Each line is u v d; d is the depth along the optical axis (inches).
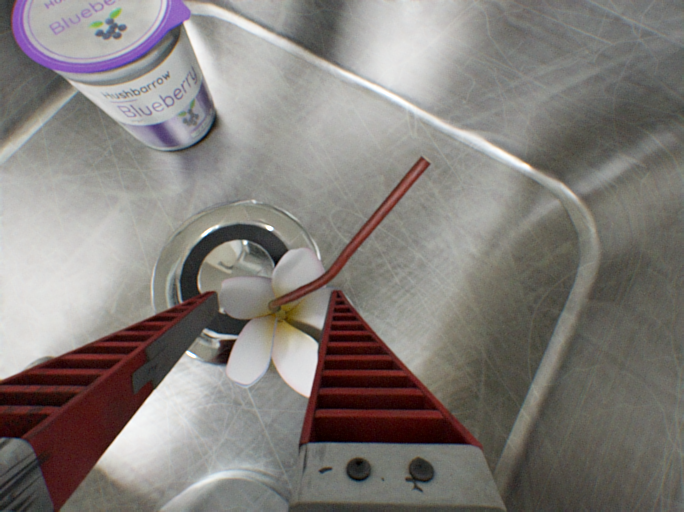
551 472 5.41
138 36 5.46
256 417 6.41
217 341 6.74
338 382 3.62
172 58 6.01
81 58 5.34
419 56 7.27
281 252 7.33
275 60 8.80
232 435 6.32
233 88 8.53
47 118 8.16
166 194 7.67
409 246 7.44
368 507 2.20
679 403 4.27
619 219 6.97
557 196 7.85
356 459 2.47
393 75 8.03
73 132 8.07
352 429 3.00
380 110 8.43
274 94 8.50
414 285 7.20
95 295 7.00
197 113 7.39
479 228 7.59
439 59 7.08
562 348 6.76
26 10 5.60
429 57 7.17
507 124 7.47
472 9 5.99
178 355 4.98
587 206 7.60
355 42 7.85
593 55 5.58
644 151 6.19
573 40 5.56
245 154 8.00
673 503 3.74
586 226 7.59
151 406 6.43
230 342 6.74
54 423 3.00
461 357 6.80
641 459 4.30
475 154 8.13
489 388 6.65
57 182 7.70
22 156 7.87
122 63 5.32
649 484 4.06
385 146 8.14
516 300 7.15
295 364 6.16
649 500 3.97
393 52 7.53
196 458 6.20
